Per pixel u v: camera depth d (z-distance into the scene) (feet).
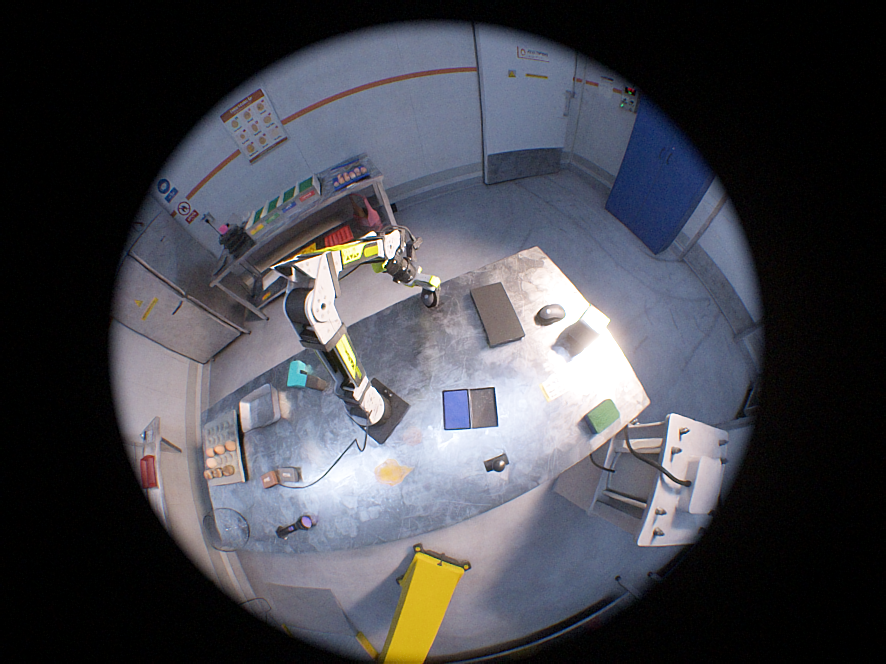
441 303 2.342
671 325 4.312
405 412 1.915
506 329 2.015
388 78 3.255
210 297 4.760
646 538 1.009
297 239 6.851
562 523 3.204
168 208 2.823
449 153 6.265
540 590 2.560
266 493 1.745
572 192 7.084
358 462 1.813
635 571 2.082
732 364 3.231
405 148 5.617
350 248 1.079
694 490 0.919
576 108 4.874
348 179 4.363
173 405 4.049
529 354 1.981
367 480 1.736
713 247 3.462
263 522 1.593
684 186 2.841
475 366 2.019
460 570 2.793
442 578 2.532
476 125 5.431
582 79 3.486
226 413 2.237
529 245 6.060
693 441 1.248
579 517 3.171
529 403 1.809
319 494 1.714
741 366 3.053
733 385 3.002
